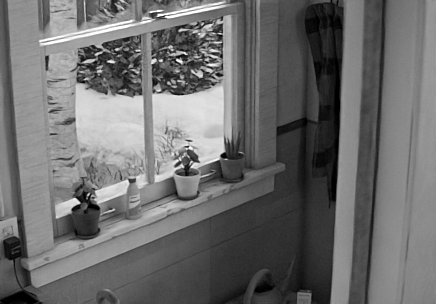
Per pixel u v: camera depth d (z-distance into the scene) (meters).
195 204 3.089
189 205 3.069
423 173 0.915
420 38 0.853
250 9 3.129
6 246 2.543
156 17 2.876
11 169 2.563
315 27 3.207
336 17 3.106
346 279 1.000
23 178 2.578
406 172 0.904
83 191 2.794
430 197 0.940
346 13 0.907
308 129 3.500
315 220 3.598
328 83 3.204
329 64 3.183
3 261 2.622
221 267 3.354
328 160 3.331
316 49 3.249
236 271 3.424
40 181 2.626
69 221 2.818
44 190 2.645
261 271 3.145
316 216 3.588
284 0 3.227
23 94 2.504
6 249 2.549
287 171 3.491
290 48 3.318
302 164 3.548
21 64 2.472
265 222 3.474
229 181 3.215
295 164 3.516
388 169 0.919
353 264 0.959
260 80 3.213
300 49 3.361
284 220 3.557
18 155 2.545
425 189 0.927
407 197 0.913
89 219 2.758
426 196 0.933
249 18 3.138
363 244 0.947
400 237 0.931
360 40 0.902
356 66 0.914
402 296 0.955
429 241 0.964
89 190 2.734
